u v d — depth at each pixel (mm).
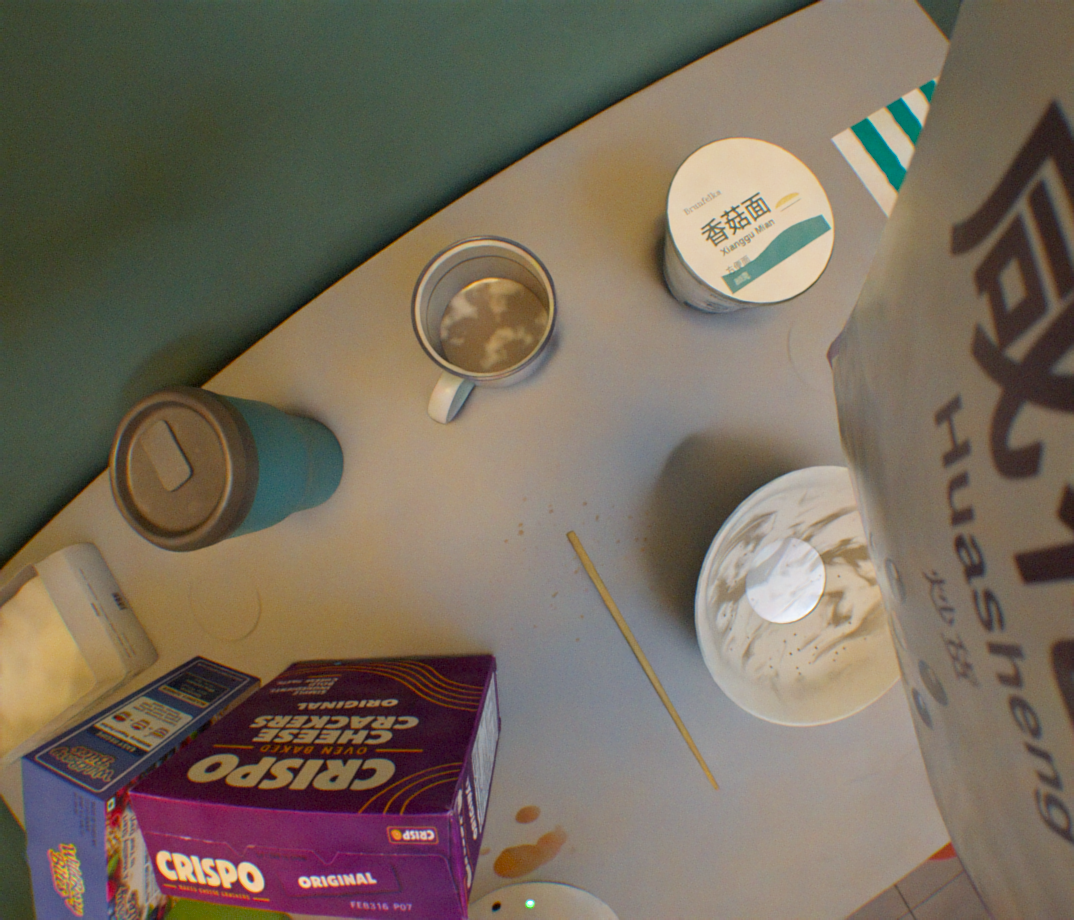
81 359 311
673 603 436
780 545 424
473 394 438
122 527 442
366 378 439
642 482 436
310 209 345
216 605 440
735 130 435
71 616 376
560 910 409
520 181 437
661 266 436
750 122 435
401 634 438
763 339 435
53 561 386
